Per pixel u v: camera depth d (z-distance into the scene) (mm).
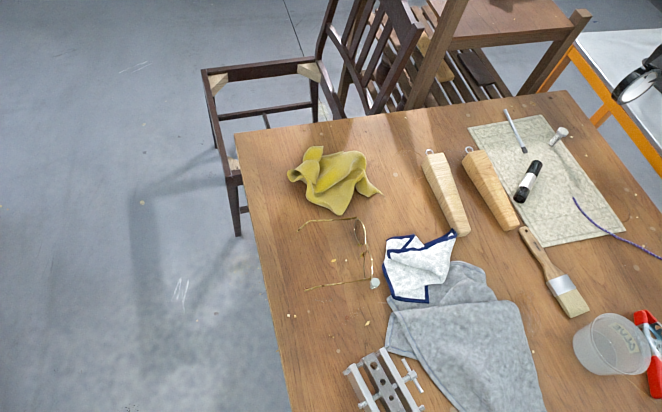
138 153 1846
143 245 1625
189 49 2229
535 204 986
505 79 2398
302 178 896
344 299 815
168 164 1833
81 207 1679
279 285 815
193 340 1464
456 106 1136
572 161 1072
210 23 2359
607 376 795
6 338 1399
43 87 1980
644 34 1390
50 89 1978
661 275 928
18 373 1350
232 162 1363
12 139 1809
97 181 1749
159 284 1553
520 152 1067
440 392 746
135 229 1656
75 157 1798
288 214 900
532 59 2525
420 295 825
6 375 1343
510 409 725
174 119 1969
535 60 2523
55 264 1547
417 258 832
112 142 1860
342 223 904
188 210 1727
